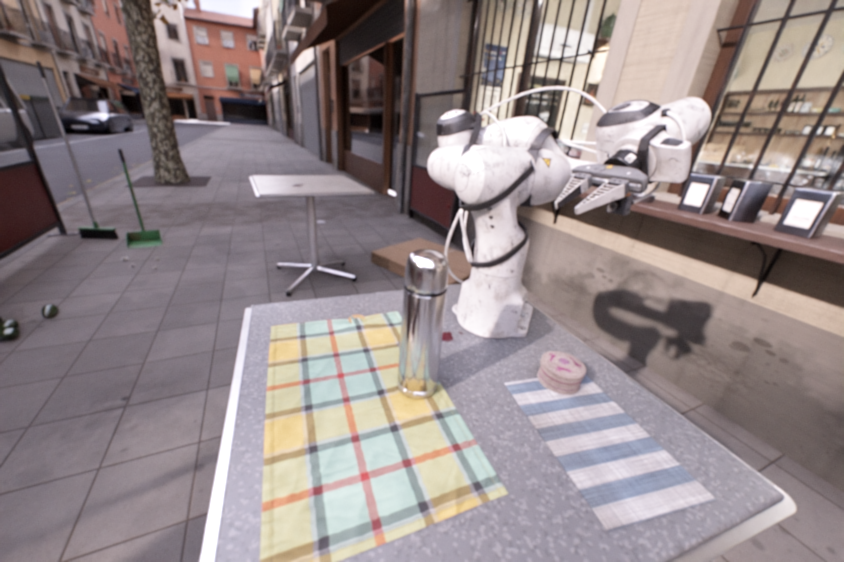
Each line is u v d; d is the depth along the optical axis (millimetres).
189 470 1172
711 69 1548
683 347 1694
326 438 479
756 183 1232
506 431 511
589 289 2157
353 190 2209
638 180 539
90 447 1227
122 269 2571
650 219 1768
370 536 369
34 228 2755
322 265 2686
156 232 3181
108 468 1160
